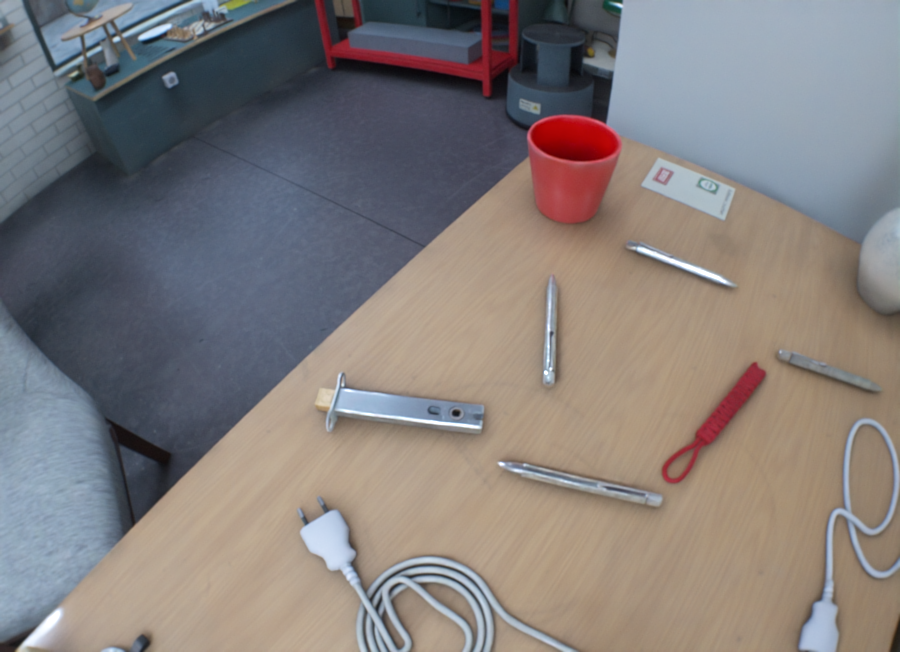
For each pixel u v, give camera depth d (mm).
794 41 505
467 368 447
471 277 518
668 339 450
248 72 2562
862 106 487
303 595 325
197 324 1568
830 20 449
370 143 2204
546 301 483
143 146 2259
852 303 458
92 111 2036
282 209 1931
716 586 302
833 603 272
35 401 781
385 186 1972
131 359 1489
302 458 399
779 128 603
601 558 329
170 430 1311
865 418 368
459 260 536
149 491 1187
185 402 1371
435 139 2185
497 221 573
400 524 359
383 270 1663
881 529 295
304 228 1840
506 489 372
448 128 2244
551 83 2026
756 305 468
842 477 337
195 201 2039
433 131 2234
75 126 2362
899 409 367
